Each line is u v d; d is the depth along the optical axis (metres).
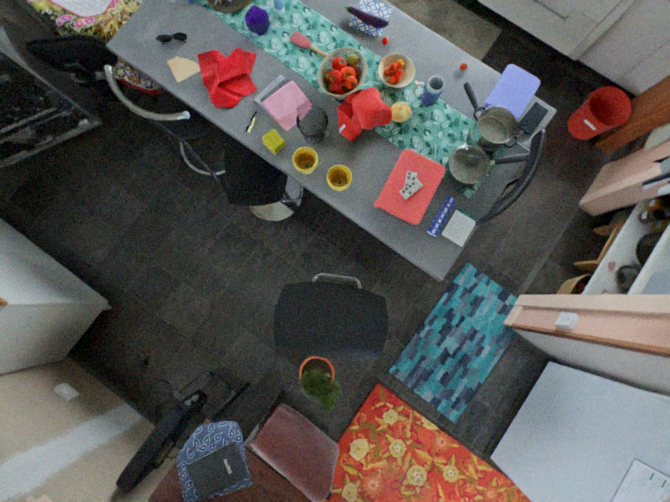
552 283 2.411
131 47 1.649
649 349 1.271
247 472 1.553
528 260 2.432
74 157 2.525
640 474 1.371
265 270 2.417
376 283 2.407
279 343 1.556
